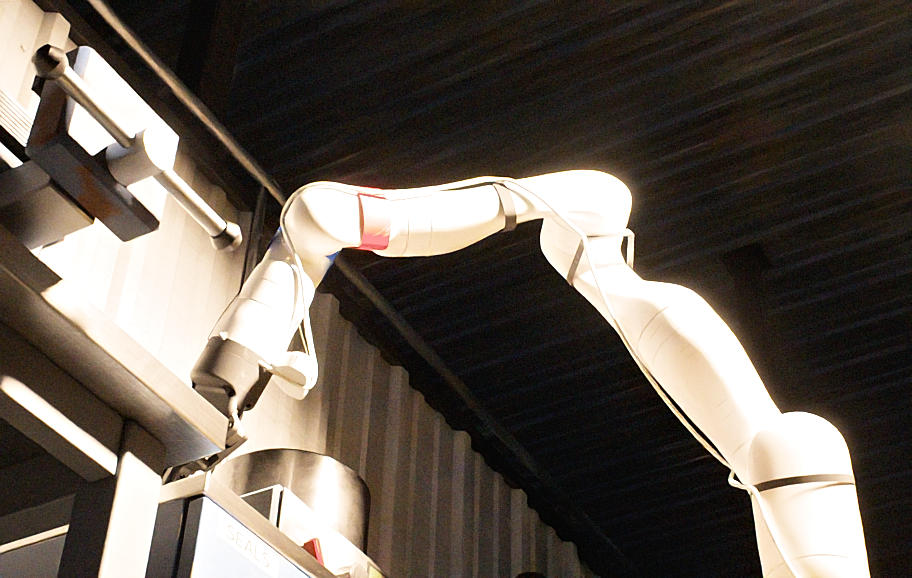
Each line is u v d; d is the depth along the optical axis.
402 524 2.854
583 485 7.866
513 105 5.790
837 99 5.710
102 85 1.026
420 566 2.865
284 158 6.050
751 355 6.033
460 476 3.116
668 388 1.505
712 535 8.220
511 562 3.239
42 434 1.036
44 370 1.042
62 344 1.038
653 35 5.496
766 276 6.501
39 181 1.007
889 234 6.285
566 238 1.646
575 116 5.826
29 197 1.008
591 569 3.634
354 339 2.904
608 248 1.655
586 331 6.850
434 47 5.550
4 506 1.131
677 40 5.516
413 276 6.596
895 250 6.365
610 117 5.825
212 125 2.597
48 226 1.030
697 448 7.567
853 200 6.143
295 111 5.819
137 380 1.069
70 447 1.047
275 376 1.520
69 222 1.027
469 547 3.081
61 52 0.940
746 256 6.364
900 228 6.266
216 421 1.137
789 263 6.459
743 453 1.453
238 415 1.465
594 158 5.972
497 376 7.136
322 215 1.532
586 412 7.355
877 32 5.461
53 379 1.047
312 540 1.430
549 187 1.633
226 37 2.821
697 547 8.323
